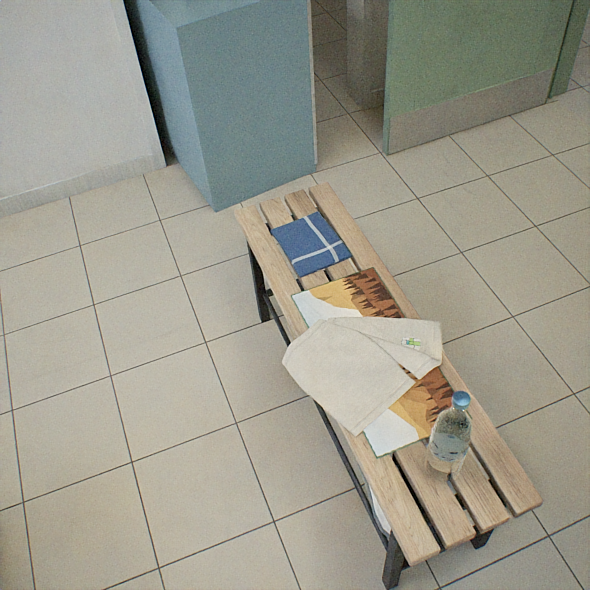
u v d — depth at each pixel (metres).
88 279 2.341
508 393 1.918
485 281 2.213
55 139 2.461
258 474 1.801
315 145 2.554
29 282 2.352
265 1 2.015
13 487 1.817
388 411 1.404
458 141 2.739
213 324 2.166
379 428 1.379
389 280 1.654
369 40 2.674
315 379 1.466
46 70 2.253
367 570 1.609
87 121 2.460
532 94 2.790
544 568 1.580
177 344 2.120
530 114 2.840
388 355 1.483
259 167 2.483
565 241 2.314
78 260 2.410
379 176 2.617
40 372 2.080
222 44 2.042
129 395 2.001
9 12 2.062
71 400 2.001
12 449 1.899
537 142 2.704
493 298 2.162
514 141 2.717
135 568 1.647
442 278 2.235
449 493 1.273
